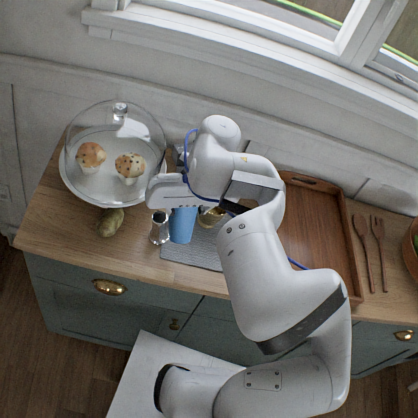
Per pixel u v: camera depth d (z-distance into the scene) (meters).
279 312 0.401
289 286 0.418
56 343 1.513
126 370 0.918
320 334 0.435
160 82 1.021
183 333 1.238
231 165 0.595
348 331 0.421
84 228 0.940
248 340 1.266
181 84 1.022
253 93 1.024
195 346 1.363
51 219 0.927
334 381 0.414
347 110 1.029
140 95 1.047
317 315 0.410
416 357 1.756
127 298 1.056
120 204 0.881
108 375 1.501
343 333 0.421
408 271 1.168
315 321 0.408
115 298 1.067
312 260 1.071
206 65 0.967
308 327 0.406
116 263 0.910
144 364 0.942
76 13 0.855
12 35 0.900
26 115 1.137
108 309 1.162
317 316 0.409
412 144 1.088
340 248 1.129
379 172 1.189
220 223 1.063
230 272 0.460
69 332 1.399
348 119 1.053
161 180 0.726
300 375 0.416
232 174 0.590
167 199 0.760
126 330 1.302
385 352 1.346
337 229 1.173
